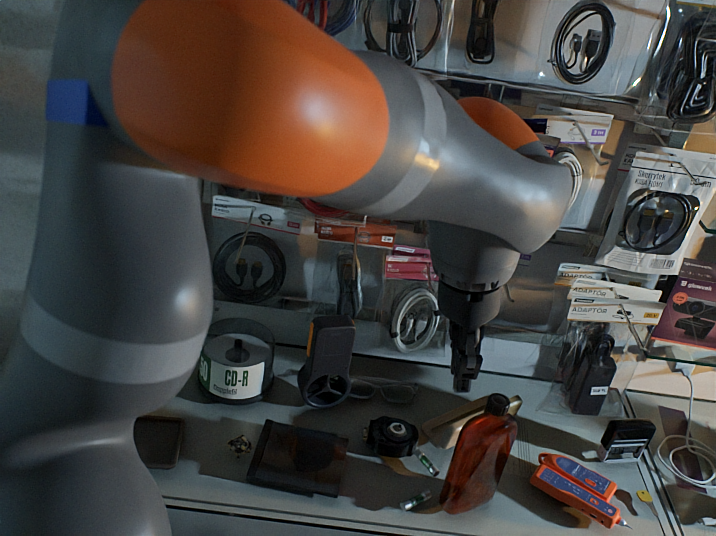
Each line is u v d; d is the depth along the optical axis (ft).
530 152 2.403
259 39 1.329
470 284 2.678
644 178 3.389
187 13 1.329
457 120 2.063
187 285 1.693
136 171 1.682
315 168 1.525
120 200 1.652
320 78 1.411
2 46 3.870
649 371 4.758
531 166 2.247
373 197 1.960
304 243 4.361
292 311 4.639
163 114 1.358
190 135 1.362
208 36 1.314
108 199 1.640
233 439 3.807
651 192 3.462
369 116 1.608
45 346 1.660
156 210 1.699
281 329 4.721
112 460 2.028
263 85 1.336
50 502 1.864
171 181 1.749
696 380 4.779
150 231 1.668
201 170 1.449
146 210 1.681
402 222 4.170
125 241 1.630
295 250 4.391
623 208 3.480
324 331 3.841
